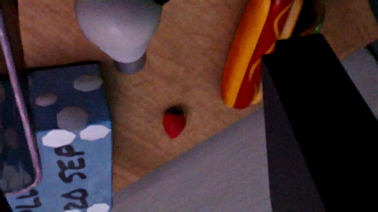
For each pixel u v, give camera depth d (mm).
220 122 551
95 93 398
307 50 55
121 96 469
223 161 568
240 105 482
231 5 416
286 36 422
